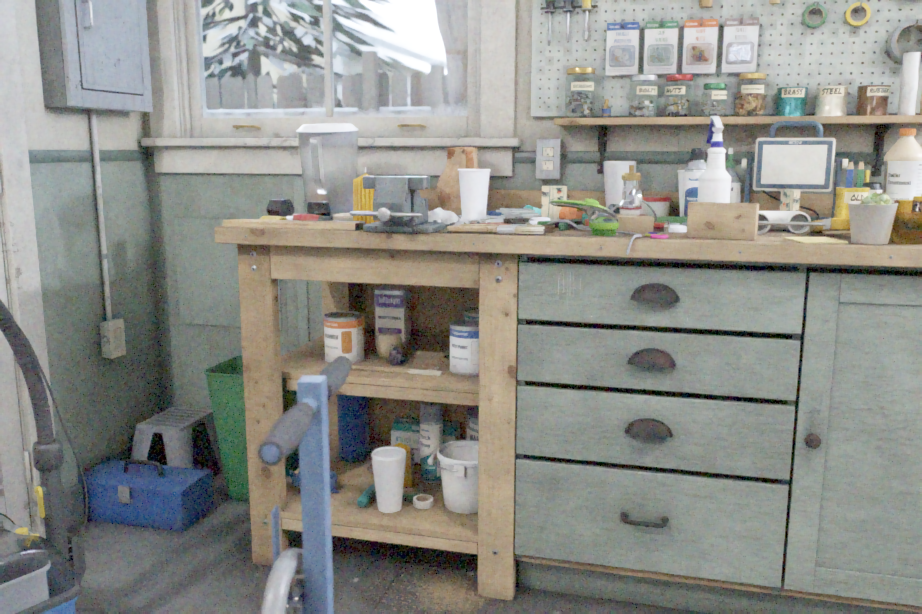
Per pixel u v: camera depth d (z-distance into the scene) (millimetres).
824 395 1714
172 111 2628
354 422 2424
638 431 1806
